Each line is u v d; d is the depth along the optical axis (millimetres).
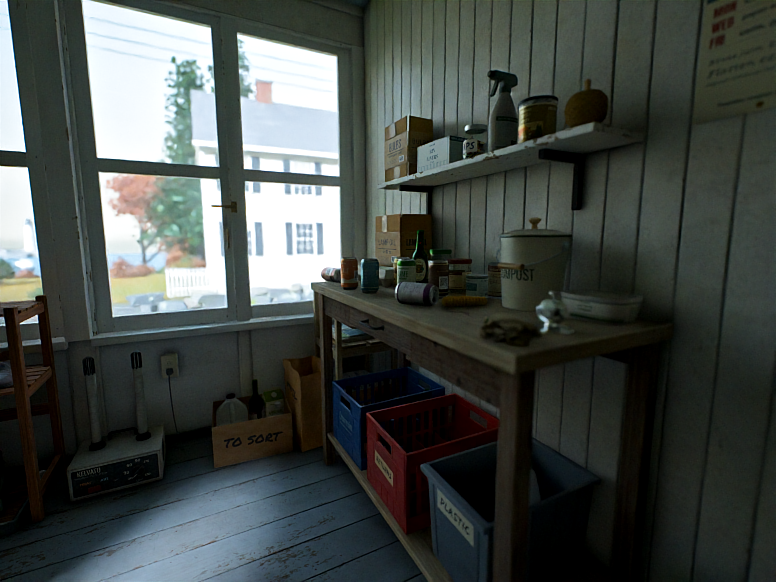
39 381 1480
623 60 915
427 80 1642
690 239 815
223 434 1727
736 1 723
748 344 741
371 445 1339
